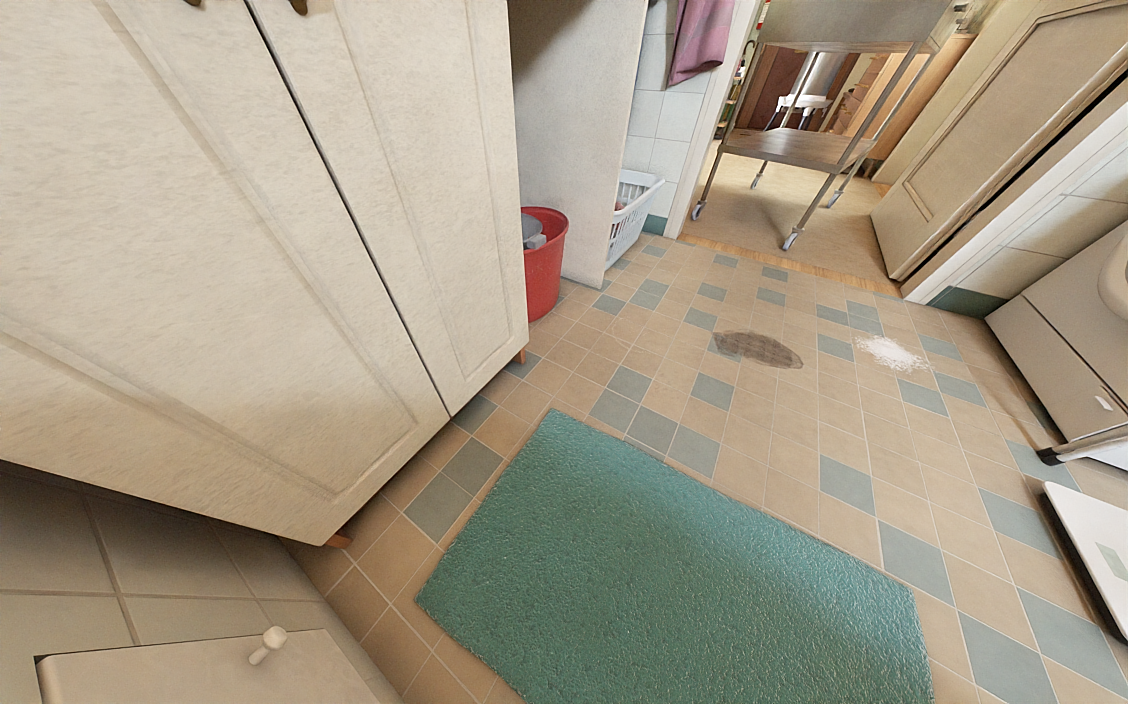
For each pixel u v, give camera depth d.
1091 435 0.615
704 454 0.626
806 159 1.130
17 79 0.132
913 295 1.029
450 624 0.428
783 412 0.702
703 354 0.839
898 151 1.994
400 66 0.261
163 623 0.234
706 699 0.379
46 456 0.184
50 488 0.259
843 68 3.123
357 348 0.349
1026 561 0.488
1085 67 0.724
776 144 1.337
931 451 0.631
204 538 0.360
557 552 0.497
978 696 0.380
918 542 0.509
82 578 0.217
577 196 0.886
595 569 0.479
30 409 0.172
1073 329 0.710
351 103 0.243
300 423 0.322
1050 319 0.767
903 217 1.264
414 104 0.285
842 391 0.749
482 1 0.296
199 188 0.193
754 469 0.603
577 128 0.763
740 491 0.572
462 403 0.593
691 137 1.100
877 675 0.392
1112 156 0.671
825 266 1.218
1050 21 0.964
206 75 0.176
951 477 0.591
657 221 1.370
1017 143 0.826
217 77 0.180
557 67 0.698
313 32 0.206
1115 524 0.502
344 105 0.239
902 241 1.178
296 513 0.364
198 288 0.212
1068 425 0.640
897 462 0.614
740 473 0.597
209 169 0.193
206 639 0.250
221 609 0.289
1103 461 0.598
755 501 0.559
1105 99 0.668
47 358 0.171
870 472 0.599
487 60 0.329
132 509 0.312
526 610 0.442
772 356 0.836
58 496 0.259
